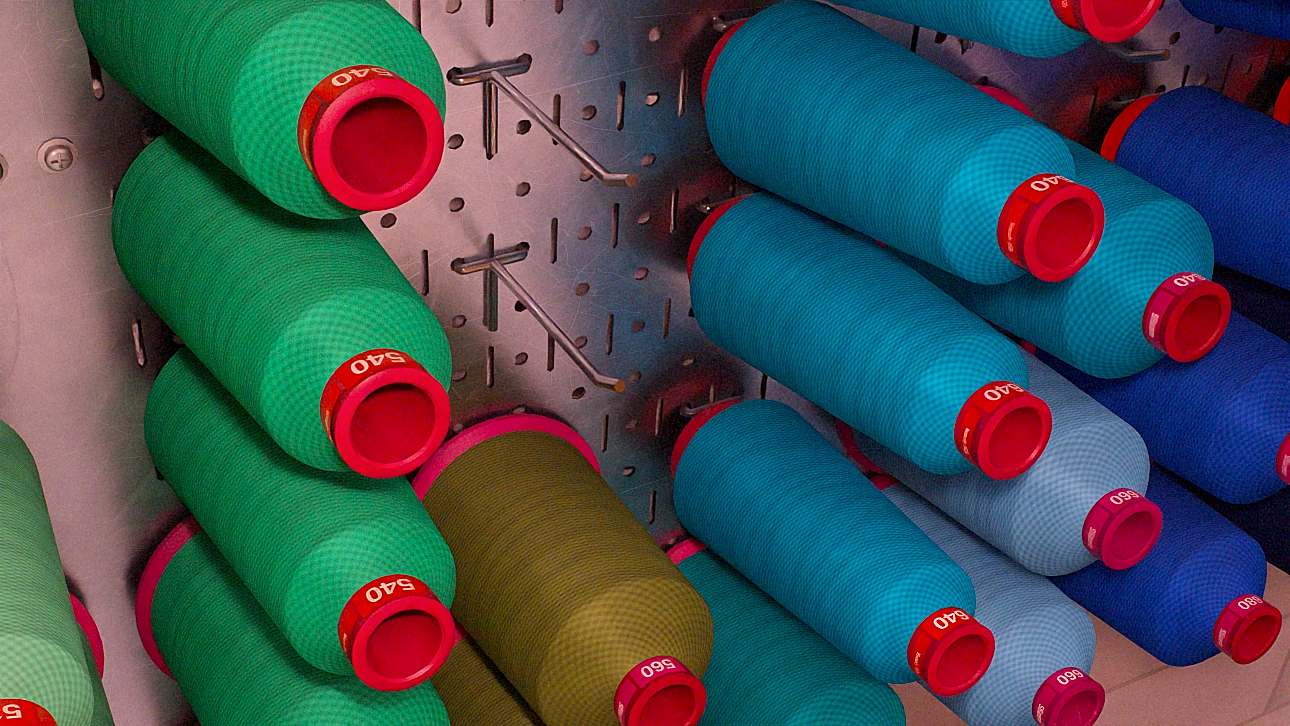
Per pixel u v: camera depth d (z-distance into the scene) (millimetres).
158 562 616
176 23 397
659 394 705
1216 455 706
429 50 383
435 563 471
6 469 502
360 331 413
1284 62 776
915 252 522
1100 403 757
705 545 701
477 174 596
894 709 701
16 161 512
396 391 436
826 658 701
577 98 598
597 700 582
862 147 523
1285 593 1136
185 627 594
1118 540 673
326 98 355
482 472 645
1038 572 684
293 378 411
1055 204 480
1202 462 711
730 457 675
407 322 420
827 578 620
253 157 372
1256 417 699
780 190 576
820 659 700
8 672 422
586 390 683
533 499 626
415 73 376
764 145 565
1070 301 602
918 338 547
